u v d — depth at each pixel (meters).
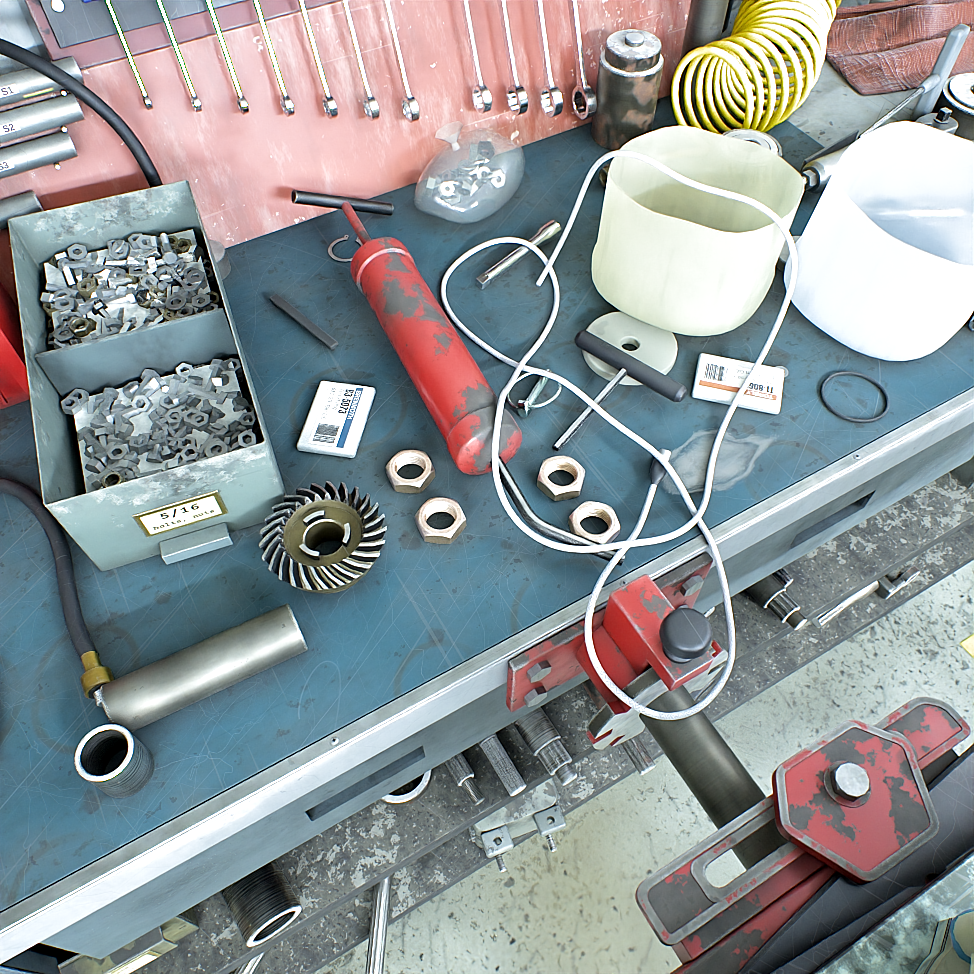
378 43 0.821
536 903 1.310
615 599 0.564
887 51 1.030
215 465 0.569
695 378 0.726
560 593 0.614
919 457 0.864
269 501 0.629
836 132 0.957
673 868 0.469
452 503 0.645
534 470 0.679
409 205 0.877
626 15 0.929
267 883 0.906
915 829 0.470
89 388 0.664
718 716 1.388
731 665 0.606
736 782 0.557
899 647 1.557
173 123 0.769
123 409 0.649
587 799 1.321
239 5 0.752
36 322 0.662
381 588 0.617
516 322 0.776
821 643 1.455
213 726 0.557
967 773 0.497
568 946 1.276
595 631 0.612
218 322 0.657
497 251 0.834
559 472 0.677
